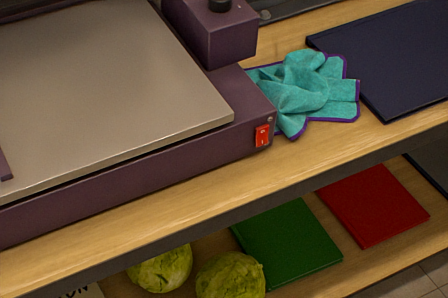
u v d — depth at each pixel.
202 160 0.868
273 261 1.591
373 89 0.986
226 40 0.880
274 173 0.900
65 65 0.878
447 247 1.647
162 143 0.802
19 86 0.852
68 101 0.835
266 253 1.606
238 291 1.400
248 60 1.049
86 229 0.838
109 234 0.834
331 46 1.050
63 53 0.894
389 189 1.745
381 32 1.073
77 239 0.828
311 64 1.008
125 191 0.838
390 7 1.142
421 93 0.982
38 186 0.754
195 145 0.837
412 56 1.036
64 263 0.806
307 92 0.940
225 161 0.895
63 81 0.858
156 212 0.856
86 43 0.908
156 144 0.798
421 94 0.980
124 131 0.802
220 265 1.425
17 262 0.806
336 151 0.927
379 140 0.941
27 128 0.804
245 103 0.871
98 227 0.840
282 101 0.926
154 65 0.880
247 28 0.882
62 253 0.815
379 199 1.723
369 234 1.652
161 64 0.881
